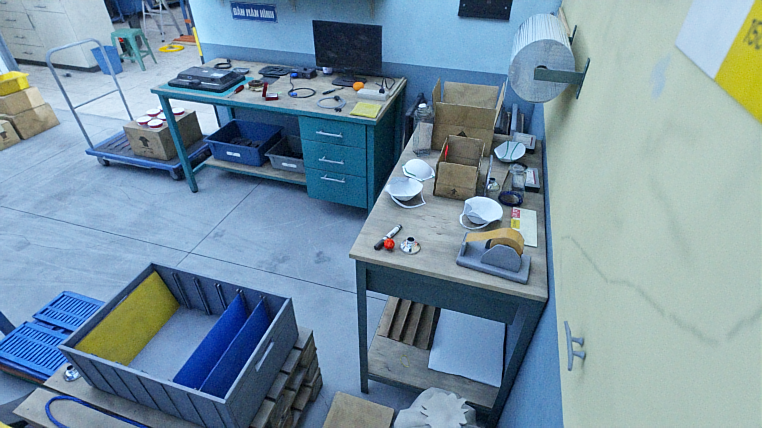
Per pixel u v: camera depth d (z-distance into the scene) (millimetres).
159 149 2939
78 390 1350
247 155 2891
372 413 1654
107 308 1352
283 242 2533
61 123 3874
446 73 2571
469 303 1256
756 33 408
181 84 2463
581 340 754
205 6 2785
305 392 1617
